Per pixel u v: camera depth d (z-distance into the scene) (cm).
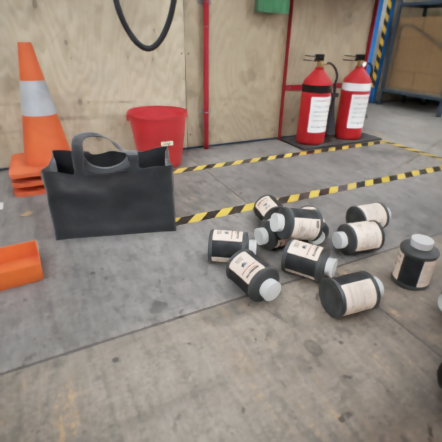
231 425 55.7
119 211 102.6
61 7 139.4
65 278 88.0
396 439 54.3
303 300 82.7
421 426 56.3
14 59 139.6
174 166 162.1
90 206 101.0
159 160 113.7
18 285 84.4
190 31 164.9
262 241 98.3
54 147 134.2
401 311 80.1
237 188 142.7
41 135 130.9
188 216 119.6
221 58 177.0
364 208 108.6
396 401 60.1
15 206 123.3
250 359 67.2
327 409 58.5
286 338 72.1
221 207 126.6
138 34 155.7
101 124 164.5
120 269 91.9
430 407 59.2
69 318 75.7
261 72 190.1
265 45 184.6
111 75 157.7
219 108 187.8
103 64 154.4
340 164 173.0
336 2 192.7
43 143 131.9
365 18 205.5
